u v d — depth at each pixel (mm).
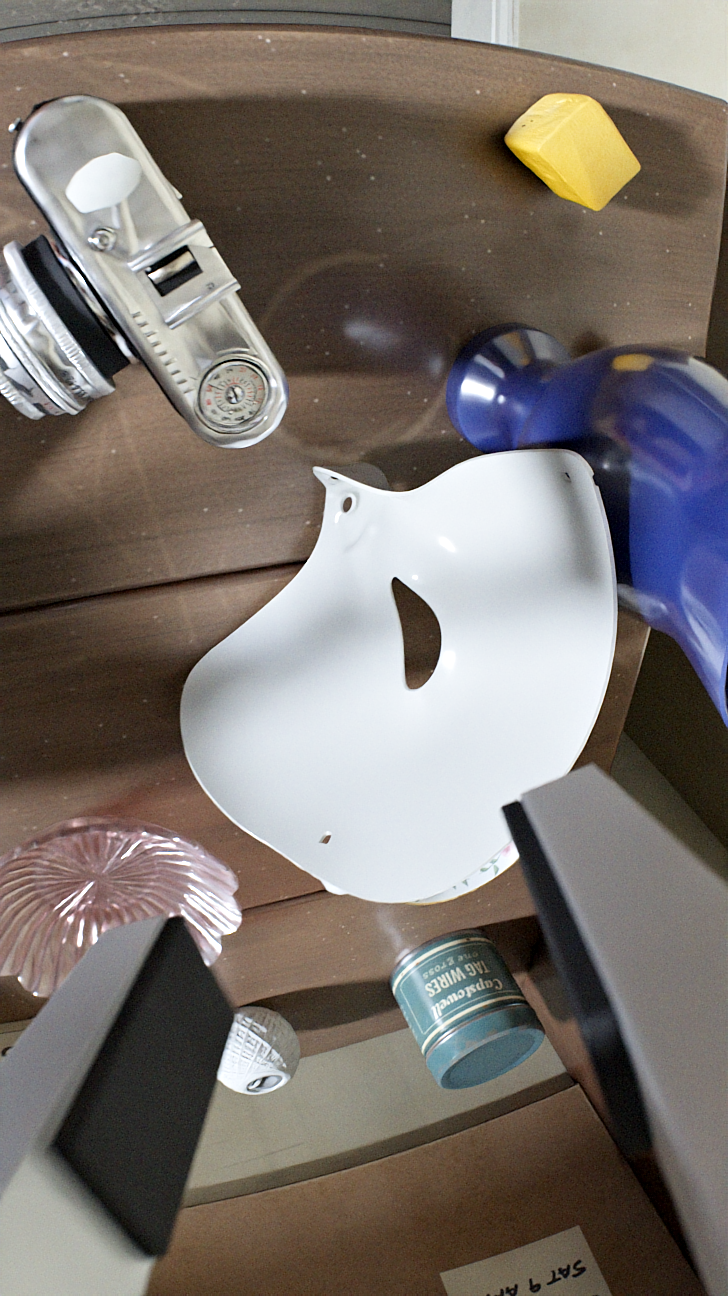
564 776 65
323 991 499
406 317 276
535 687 238
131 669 318
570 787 62
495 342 280
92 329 194
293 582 314
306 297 260
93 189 155
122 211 161
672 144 264
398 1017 556
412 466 311
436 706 268
